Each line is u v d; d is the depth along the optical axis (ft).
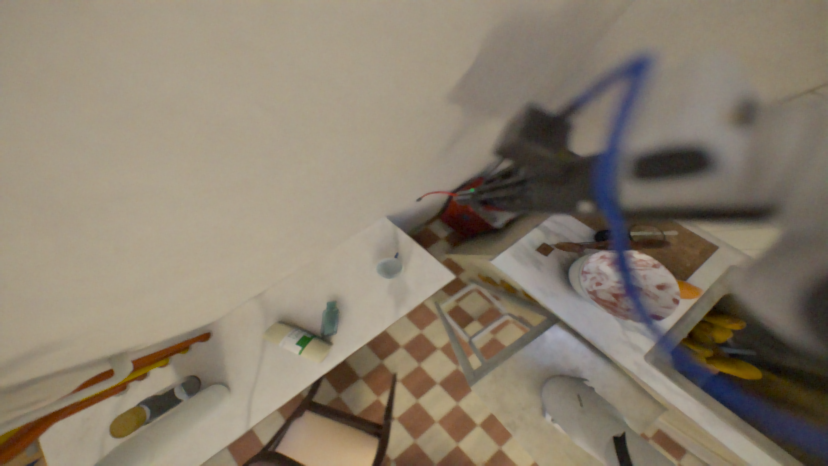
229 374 1.472
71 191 0.367
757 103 0.266
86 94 0.283
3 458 0.716
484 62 0.755
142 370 1.367
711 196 0.280
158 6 0.257
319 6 0.347
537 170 0.449
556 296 1.523
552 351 1.596
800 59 0.882
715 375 1.770
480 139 1.569
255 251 0.985
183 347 1.388
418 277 1.683
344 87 0.507
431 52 0.571
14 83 0.245
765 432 1.392
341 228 1.455
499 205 0.657
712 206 0.293
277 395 1.424
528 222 2.099
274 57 0.372
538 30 0.780
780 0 0.818
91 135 0.321
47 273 0.472
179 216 0.551
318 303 1.628
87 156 0.339
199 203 0.552
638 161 0.278
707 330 1.729
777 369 1.601
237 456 3.440
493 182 0.713
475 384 1.532
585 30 1.014
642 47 1.153
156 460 1.019
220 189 0.553
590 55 1.326
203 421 1.243
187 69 0.320
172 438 1.085
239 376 1.467
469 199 0.815
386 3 0.402
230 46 0.326
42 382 0.877
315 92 0.474
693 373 0.237
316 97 0.486
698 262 1.586
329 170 0.770
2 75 0.236
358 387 3.740
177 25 0.278
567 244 1.414
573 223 1.719
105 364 1.097
